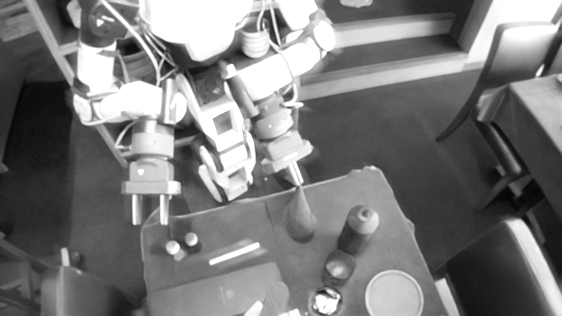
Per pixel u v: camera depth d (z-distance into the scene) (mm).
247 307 888
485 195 1932
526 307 766
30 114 2297
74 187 1949
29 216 1828
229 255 979
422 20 2365
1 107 2041
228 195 1574
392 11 2400
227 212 1061
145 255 977
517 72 1588
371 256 982
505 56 1473
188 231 1023
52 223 1810
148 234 1015
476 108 1707
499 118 1528
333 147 2124
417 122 2246
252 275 939
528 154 1388
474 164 2058
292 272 957
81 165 2040
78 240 1759
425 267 959
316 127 2212
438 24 2452
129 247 1749
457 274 1053
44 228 1789
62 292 739
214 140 1186
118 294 1003
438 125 2235
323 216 1055
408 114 2285
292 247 999
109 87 849
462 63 2476
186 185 1775
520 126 1399
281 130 737
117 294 995
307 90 2274
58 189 1939
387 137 2172
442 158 2083
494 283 881
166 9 684
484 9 2102
